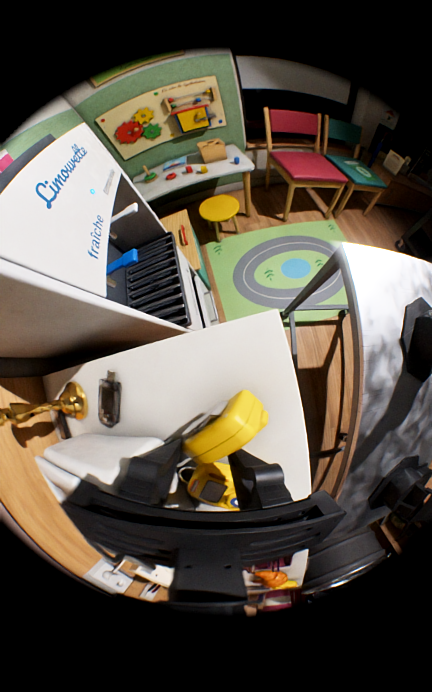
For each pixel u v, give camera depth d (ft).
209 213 3.004
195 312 1.744
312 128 1.452
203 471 0.453
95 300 0.447
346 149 1.960
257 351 0.569
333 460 2.803
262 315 0.578
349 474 0.721
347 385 3.004
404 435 0.651
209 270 3.794
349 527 0.552
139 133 1.510
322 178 2.066
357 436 0.764
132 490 0.187
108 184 0.521
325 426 2.986
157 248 1.379
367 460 0.707
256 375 0.561
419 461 0.510
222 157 2.229
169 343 0.624
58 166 0.197
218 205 2.996
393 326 0.793
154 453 0.329
